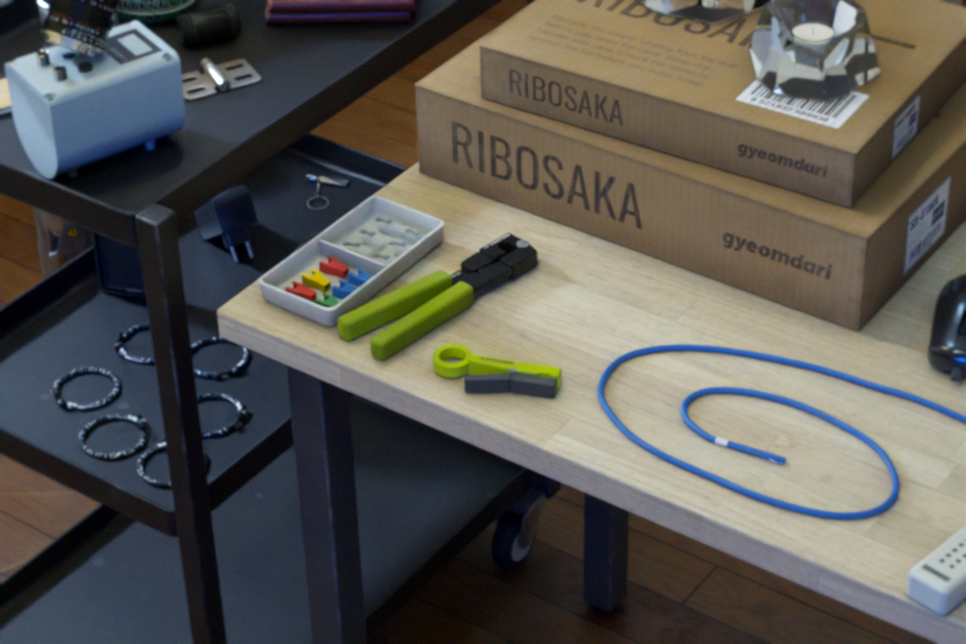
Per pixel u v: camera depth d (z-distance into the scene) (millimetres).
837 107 1945
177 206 2005
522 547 2778
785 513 1748
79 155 2046
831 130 1914
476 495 2755
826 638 2691
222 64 2241
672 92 1972
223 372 2384
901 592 1671
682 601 2750
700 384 1884
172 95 2074
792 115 1936
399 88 3787
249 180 2705
